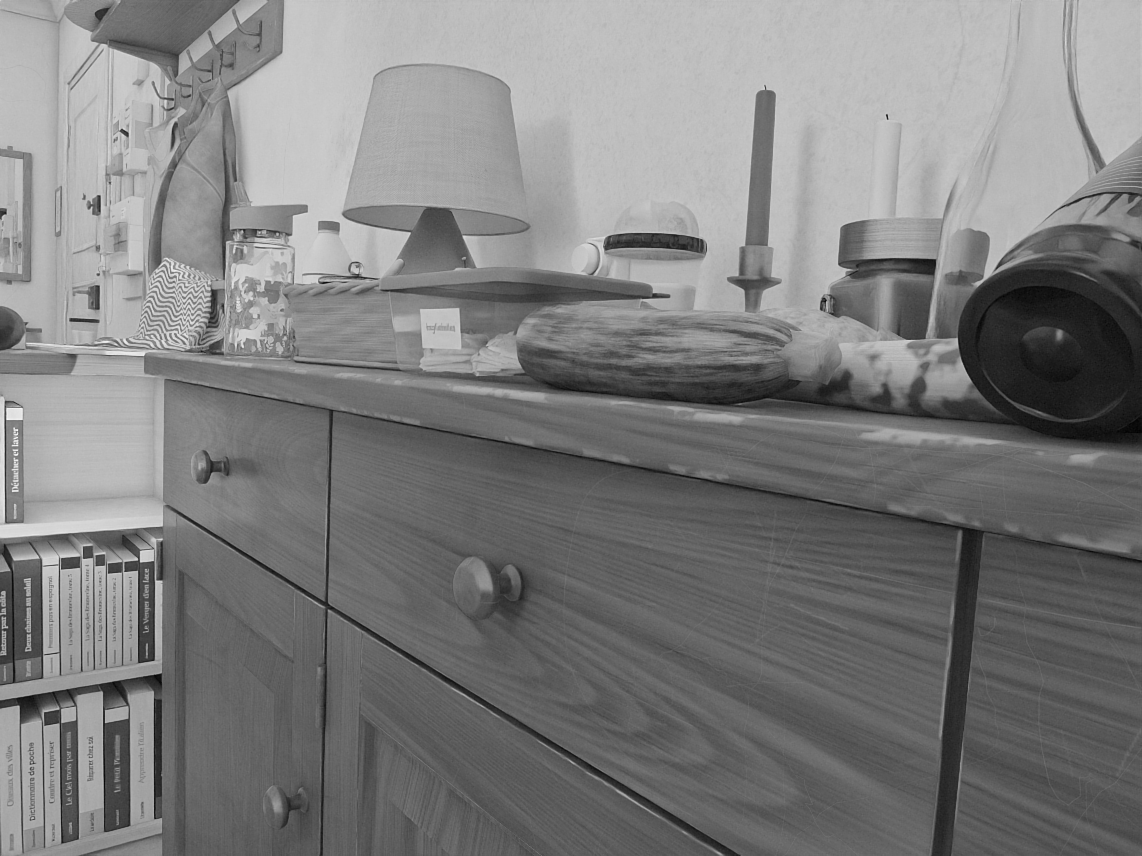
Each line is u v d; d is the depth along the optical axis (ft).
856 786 1.024
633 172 3.535
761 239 2.656
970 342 0.921
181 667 3.387
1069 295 0.817
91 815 4.428
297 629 2.385
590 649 1.405
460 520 1.711
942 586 0.938
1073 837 0.834
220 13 7.581
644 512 1.302
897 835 0.982
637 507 1.314
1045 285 0.827
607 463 1.368
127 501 4.796
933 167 2.533
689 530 1.231
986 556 0.900
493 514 1.619
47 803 4.293
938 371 1.170
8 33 14.185
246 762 2.754
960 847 0.924
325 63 5.912
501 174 3.454
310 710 2.322
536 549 1.516
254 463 2.636
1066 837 0.839
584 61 3.766
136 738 4.534
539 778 1.519
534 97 4.053
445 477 1.753
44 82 14.579
